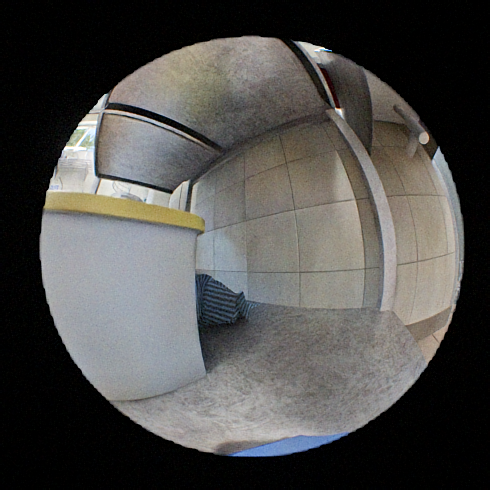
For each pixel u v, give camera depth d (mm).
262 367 120
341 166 308
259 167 499
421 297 122
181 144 310
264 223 471
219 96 161
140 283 68
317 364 107
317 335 178
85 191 554
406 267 183
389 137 157
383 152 200
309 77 82
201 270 686
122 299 54
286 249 418
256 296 472
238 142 472
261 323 257
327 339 157
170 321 83
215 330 223
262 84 130
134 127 153
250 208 512
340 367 86
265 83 126
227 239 577
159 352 66
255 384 89
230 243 564
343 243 314
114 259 53
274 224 448
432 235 108
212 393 70
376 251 252
